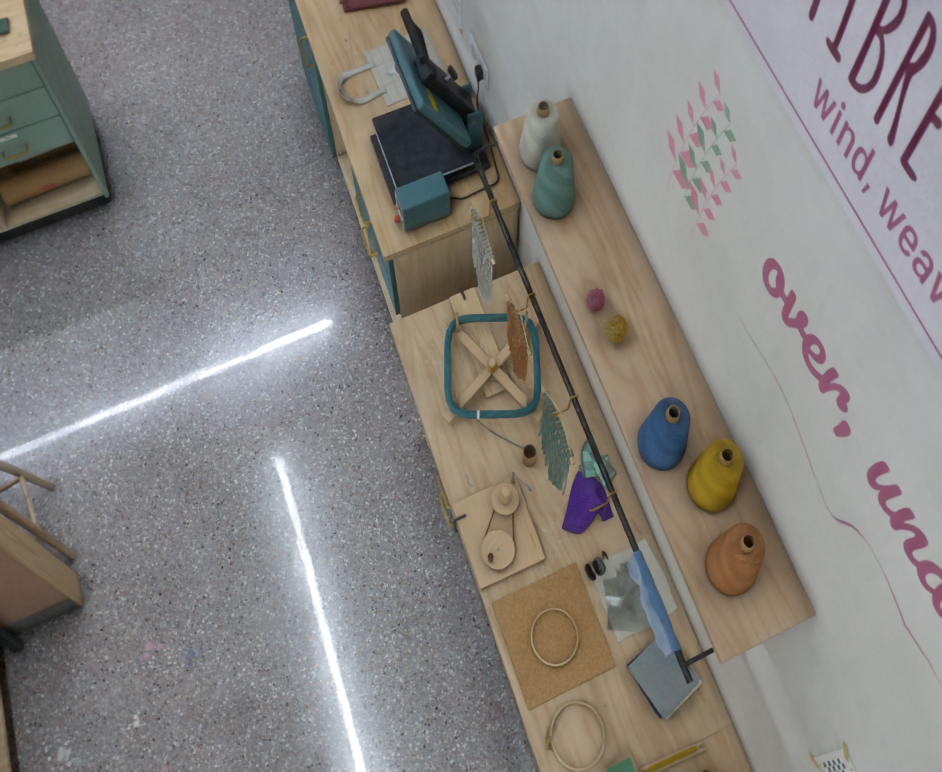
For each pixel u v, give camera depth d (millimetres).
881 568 1612
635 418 2084
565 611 2766
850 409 1560
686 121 1838
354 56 3508
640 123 2058
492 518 2863
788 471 1850
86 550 3643
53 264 4156
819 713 2045
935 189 1178
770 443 1892
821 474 1722
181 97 4532
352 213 4269
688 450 2054
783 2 1377
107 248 4190
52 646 3497
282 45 4665
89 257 4171
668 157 1968
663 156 1991
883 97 1223
